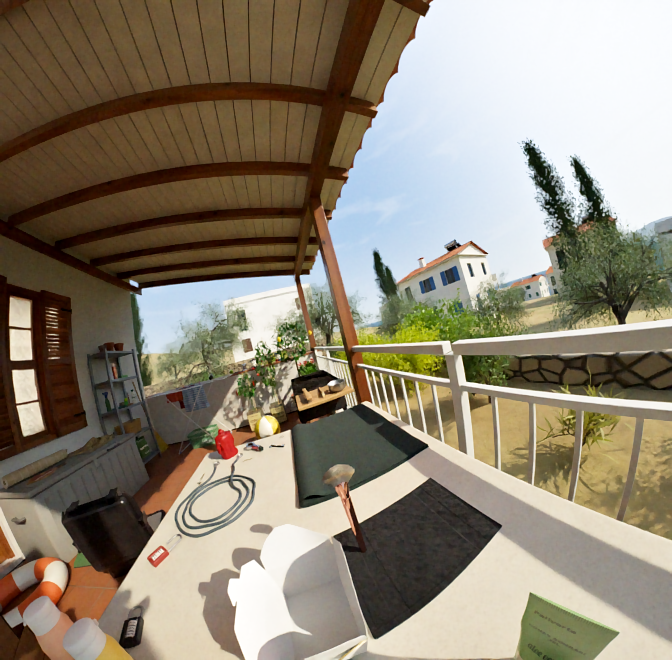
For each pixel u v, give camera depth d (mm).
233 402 2933
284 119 971
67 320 1210
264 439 783
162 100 549
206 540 269
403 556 202
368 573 189
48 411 812
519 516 181
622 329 151
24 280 692
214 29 375
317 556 198
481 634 69
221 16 333
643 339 118
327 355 2455
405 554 204
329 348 2197
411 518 269
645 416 111
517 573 111
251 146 1123
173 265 2541
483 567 141
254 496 416
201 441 2517
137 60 342
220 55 498
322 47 569
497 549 154
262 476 511
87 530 358
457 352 535
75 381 1196
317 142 1059
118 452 1204
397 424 642
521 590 90
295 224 2271
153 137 771
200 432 2550
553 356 1325
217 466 593
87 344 1491
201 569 199
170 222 1549
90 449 1007
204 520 321
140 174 973
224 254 2656
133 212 1300
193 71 522
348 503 229
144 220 1456
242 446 744
